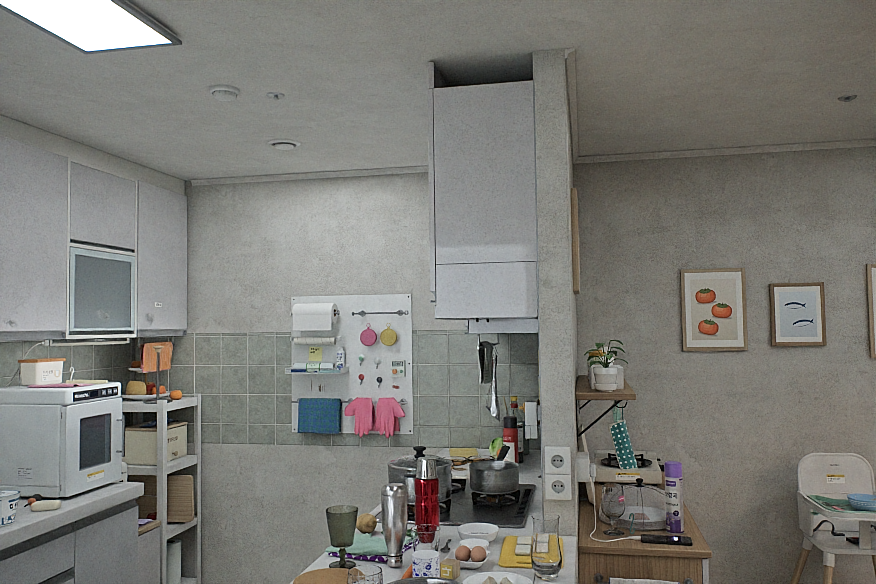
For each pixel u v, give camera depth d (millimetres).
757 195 3527
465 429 3755
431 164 2314
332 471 3886
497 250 2257
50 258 3041
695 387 3541
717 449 3508
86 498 2748
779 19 2048
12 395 2769
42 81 2465
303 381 3933
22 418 2756
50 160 3055
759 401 3481
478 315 2259
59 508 2599
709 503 3503
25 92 2575
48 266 3028
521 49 2243
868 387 3390
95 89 2555
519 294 2237
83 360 3724
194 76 2438
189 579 3954
